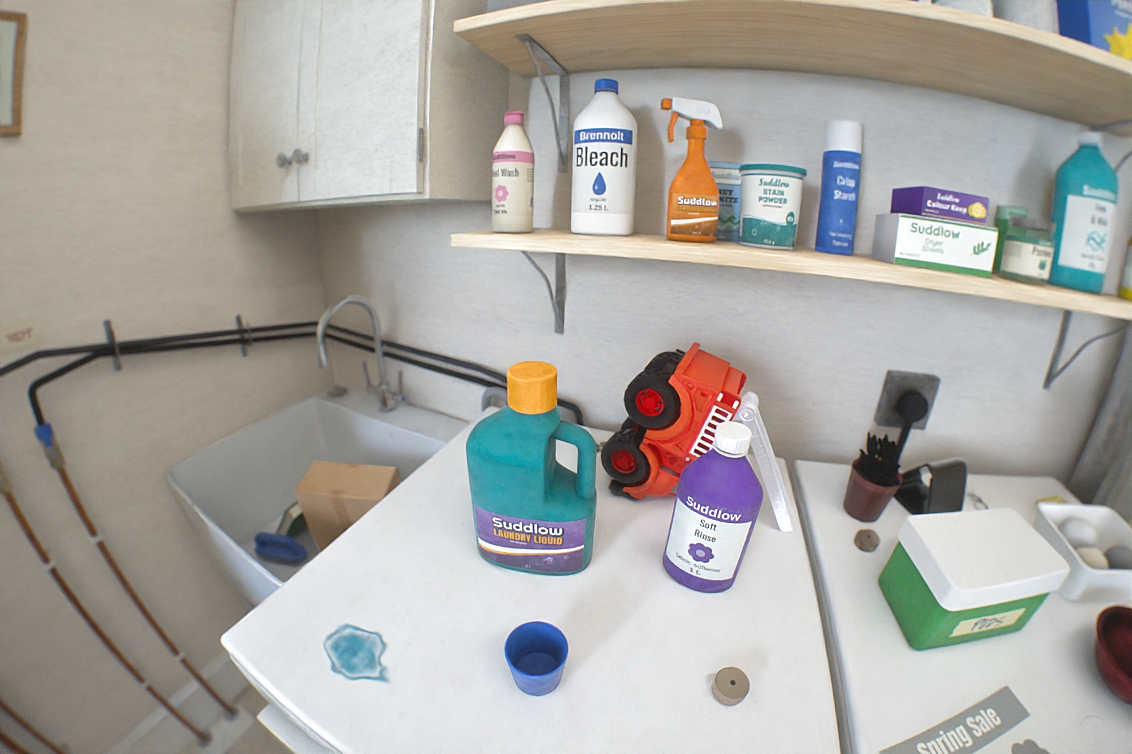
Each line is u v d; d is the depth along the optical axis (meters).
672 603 0.414
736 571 0.415
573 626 0.386
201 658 0.667
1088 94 0.302
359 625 0.355
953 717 0.195
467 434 0.793
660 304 0.807
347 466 0.821
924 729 0.197
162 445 0.676
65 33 0.352
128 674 0.462
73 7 0.347
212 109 0.717
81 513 0.442
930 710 0.213
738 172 0.630
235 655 0.275
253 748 0.595
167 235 0.673
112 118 0.498
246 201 0.776
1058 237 0.396
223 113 0.748
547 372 0.427
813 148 0.633
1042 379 0.531
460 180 0.689
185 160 0.683
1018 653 0.224
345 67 0.599
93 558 0.471
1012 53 0.312
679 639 0.364
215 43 0.672
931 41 0.370
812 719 0.246
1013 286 0.355
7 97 0.286
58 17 0.327
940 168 0.550
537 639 0.342
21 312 0.379
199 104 0.682
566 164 0.800
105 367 0.552
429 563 0.464
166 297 0.687
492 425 0.434
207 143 0.727
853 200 0.528
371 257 1.051
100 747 0.315
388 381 1.143
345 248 1.082
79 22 0.370
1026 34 0.269
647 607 0.411
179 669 0.595
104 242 0.534
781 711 0.262
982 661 0.237
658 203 0.761
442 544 0.501
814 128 0.624
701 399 0.507
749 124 0.664
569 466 0.702
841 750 0.227
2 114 0.286
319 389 1.176
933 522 0.350
